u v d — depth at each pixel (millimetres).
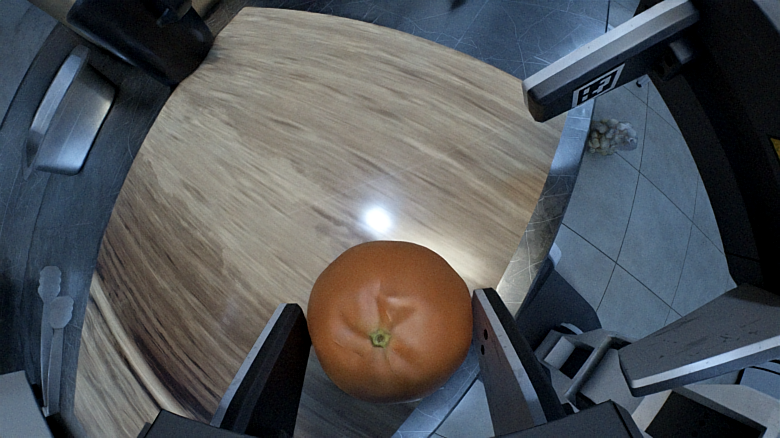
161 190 158
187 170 156
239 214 143
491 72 136
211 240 144
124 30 98
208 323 137
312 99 148
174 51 142
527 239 122
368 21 156
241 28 174
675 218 844
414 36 147
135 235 157
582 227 934
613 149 845
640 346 56
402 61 144
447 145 133
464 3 150
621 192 920
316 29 159
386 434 114
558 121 126
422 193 131
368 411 118
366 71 146
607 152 918
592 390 314
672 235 837
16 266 193
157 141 167
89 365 152
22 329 196
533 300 774
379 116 140
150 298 147
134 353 143
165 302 144
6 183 156
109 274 158
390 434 114
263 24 170
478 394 897
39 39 133
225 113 158
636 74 52
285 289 133
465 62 139
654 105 935
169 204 154
